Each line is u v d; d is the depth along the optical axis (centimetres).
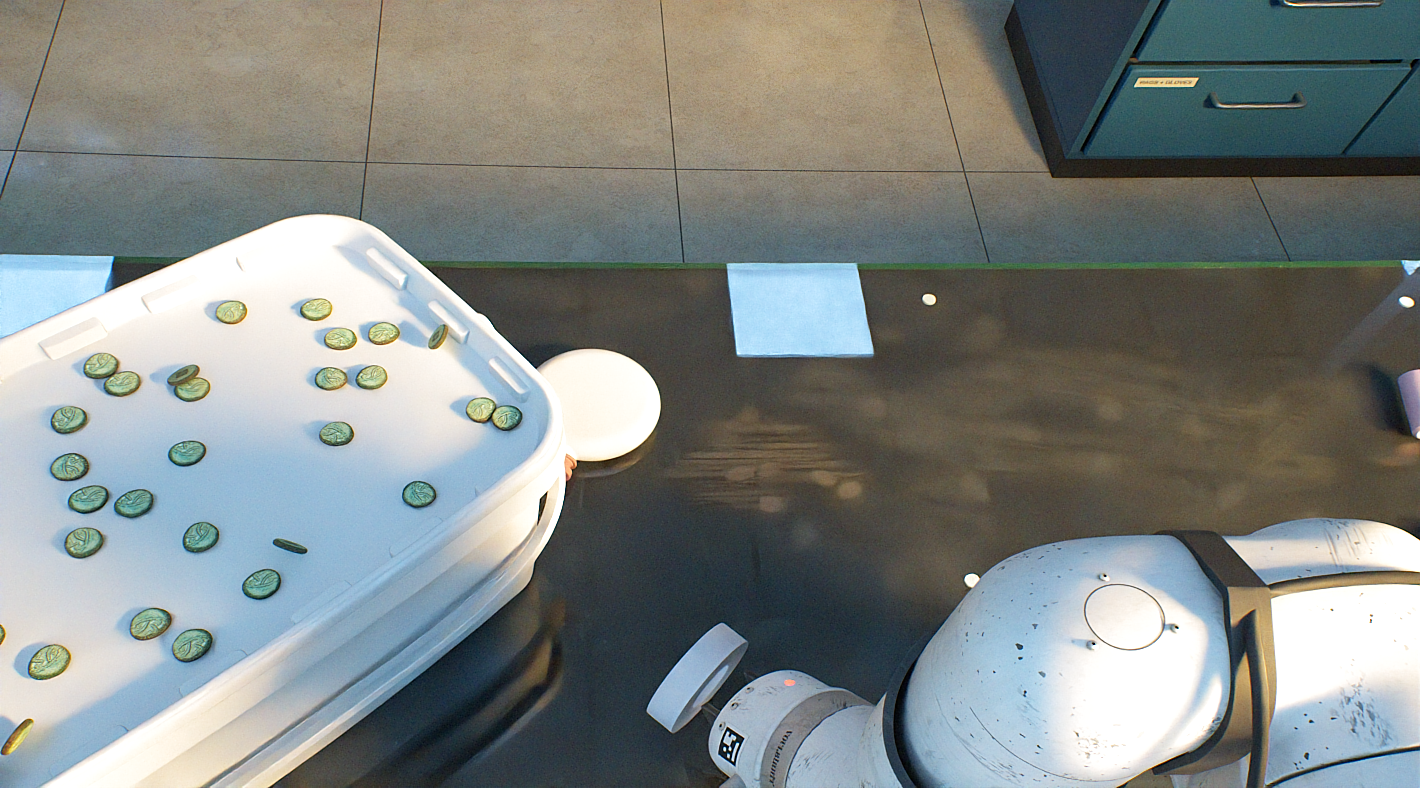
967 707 39.8
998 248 241.1
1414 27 220.9
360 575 59.1
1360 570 38.8
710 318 95.5
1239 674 36.6
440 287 67.7
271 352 66.3
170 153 234.9
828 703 61.8
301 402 64.6
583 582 81.1
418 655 68.5
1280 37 219.8
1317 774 37.1
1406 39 223.1
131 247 220.8
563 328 93.6
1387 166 259.9
